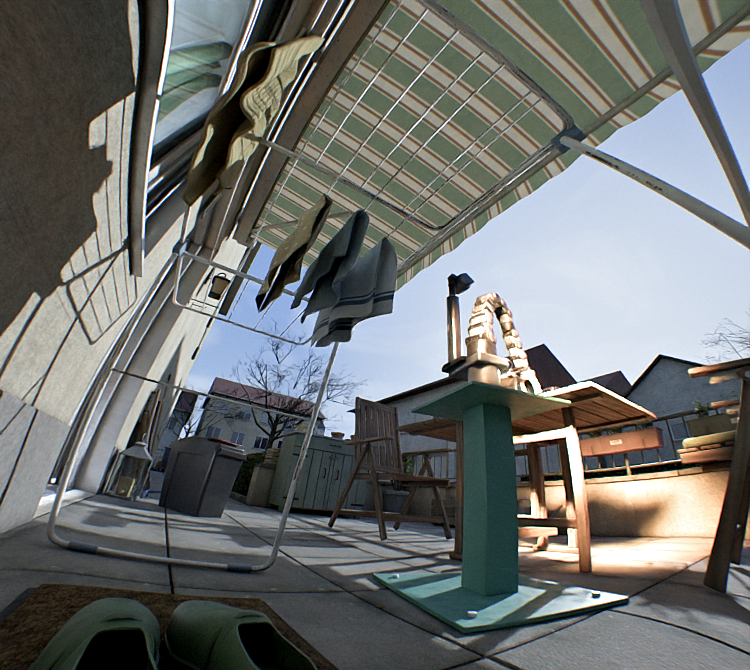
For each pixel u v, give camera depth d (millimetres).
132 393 1755
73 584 365
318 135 1850
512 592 629
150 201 972
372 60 1401
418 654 342
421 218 2230
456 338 1165
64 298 516
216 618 253
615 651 336
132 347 1815
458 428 1456
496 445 835
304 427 3466
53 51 230
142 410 2226
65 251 448
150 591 422
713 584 553
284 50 275
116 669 197
